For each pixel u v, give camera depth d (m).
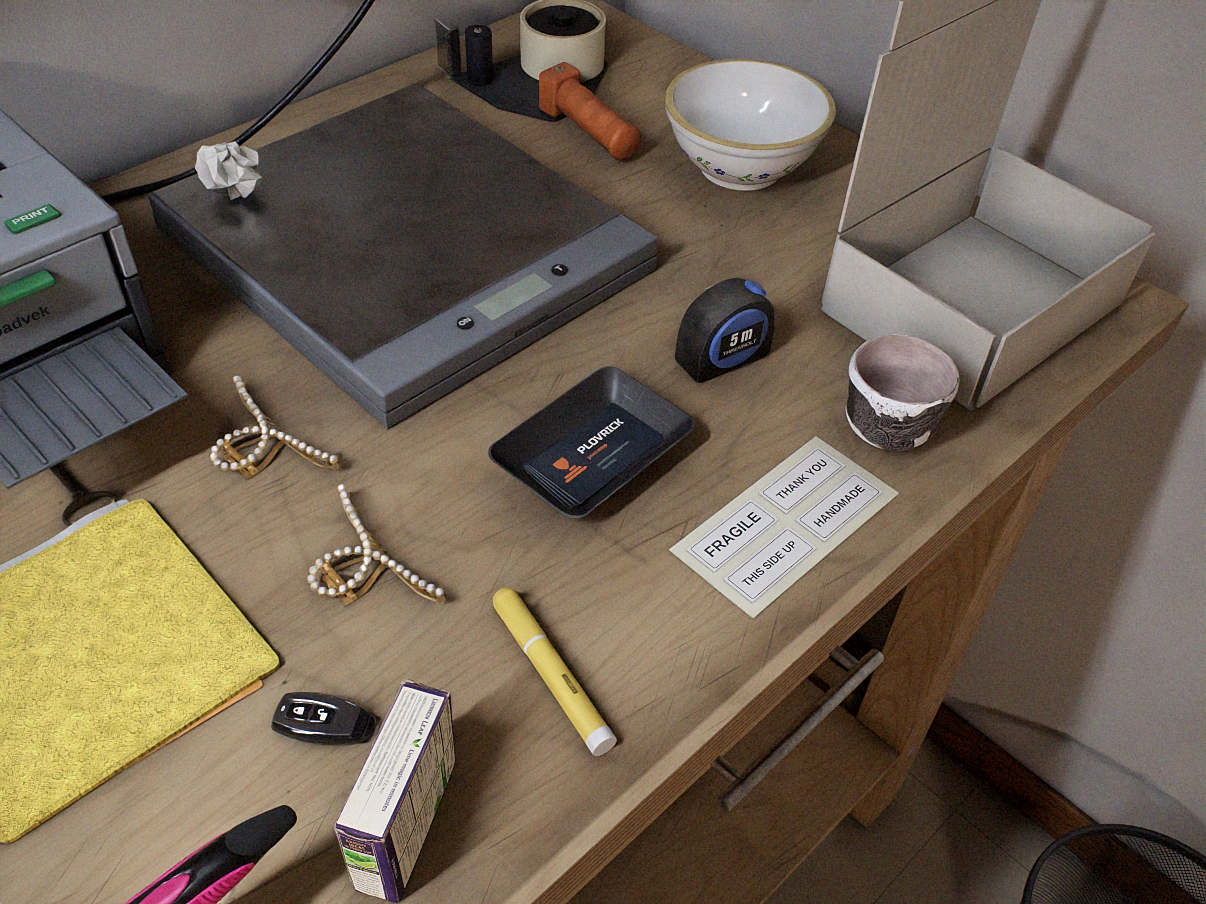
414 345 0.845
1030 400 0.880
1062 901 1.536
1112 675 1.374
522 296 0.887
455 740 0.669
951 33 0.828
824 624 0.733
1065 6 1.017
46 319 0.757
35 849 0.619
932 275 0.975
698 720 0.683
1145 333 0.937
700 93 1.083
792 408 0.865
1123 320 0.948
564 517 0.785
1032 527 1.347
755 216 1.030
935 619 1.249
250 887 0.608
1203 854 1.414
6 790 0.634
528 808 0.642
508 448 0.803
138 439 0.821
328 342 0.843
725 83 1.089
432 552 0.761
